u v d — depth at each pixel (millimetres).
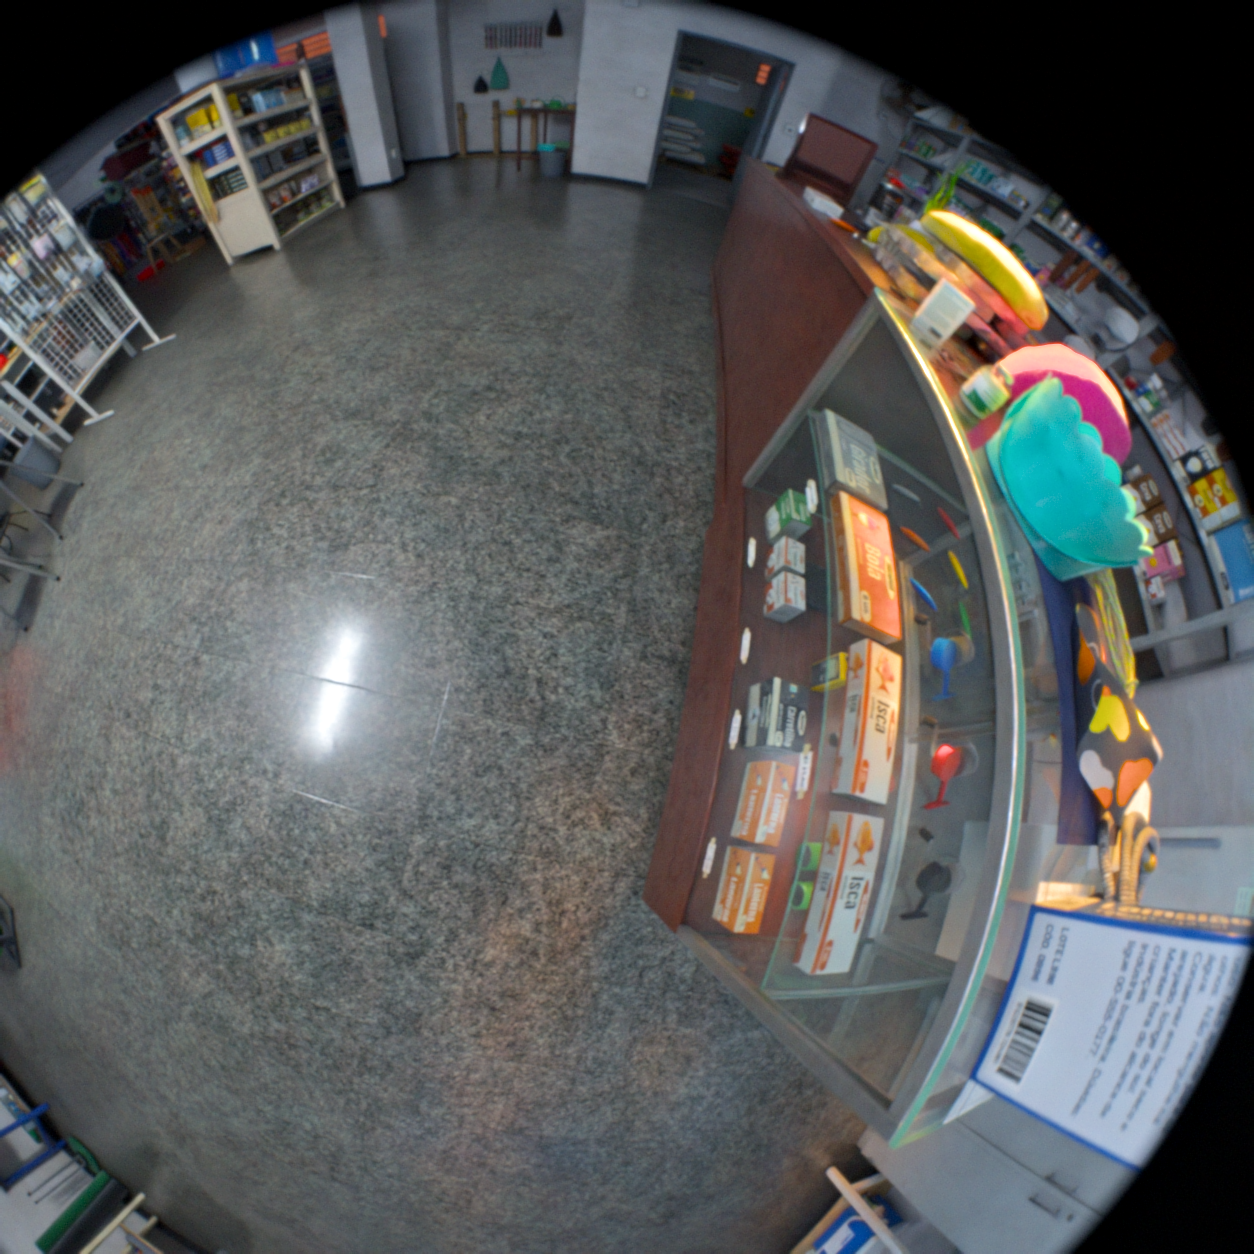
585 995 999
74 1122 754
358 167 1295
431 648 1090
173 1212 722
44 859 977
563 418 1184
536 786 1057
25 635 1081
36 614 1093
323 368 1218
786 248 481
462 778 1056
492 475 1152
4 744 1021
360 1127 924
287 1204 836
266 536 1125
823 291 398
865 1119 173
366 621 1096
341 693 1074
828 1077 239
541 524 1135
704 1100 955
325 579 1109
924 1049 162
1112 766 128
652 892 880
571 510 1142
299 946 996
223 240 1163
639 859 1042
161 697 1064
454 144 1608
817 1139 915
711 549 973
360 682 1078
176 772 1040
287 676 1077
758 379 767
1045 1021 91
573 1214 883
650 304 1295
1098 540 105
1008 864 156
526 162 1752
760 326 725
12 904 933
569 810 1052
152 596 1101
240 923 997
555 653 1094
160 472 1165
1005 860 160
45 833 991
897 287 243
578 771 1063
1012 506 181
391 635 1093
